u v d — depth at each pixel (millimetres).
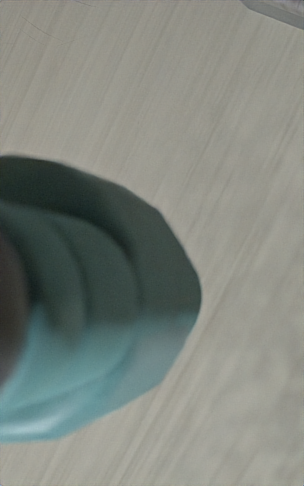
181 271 60
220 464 282
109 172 329
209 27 310
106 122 333
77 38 349
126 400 54
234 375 285
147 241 53
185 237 304
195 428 290
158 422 300
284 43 291
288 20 279
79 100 343
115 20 338
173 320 57
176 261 60
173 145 313
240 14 303
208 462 285
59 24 356
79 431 321
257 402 278
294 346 273
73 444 321
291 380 272
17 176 51
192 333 297
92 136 336
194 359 295
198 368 293
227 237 294
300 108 284
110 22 339
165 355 57
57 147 347
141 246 51
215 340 291
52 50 356
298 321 273
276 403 273
